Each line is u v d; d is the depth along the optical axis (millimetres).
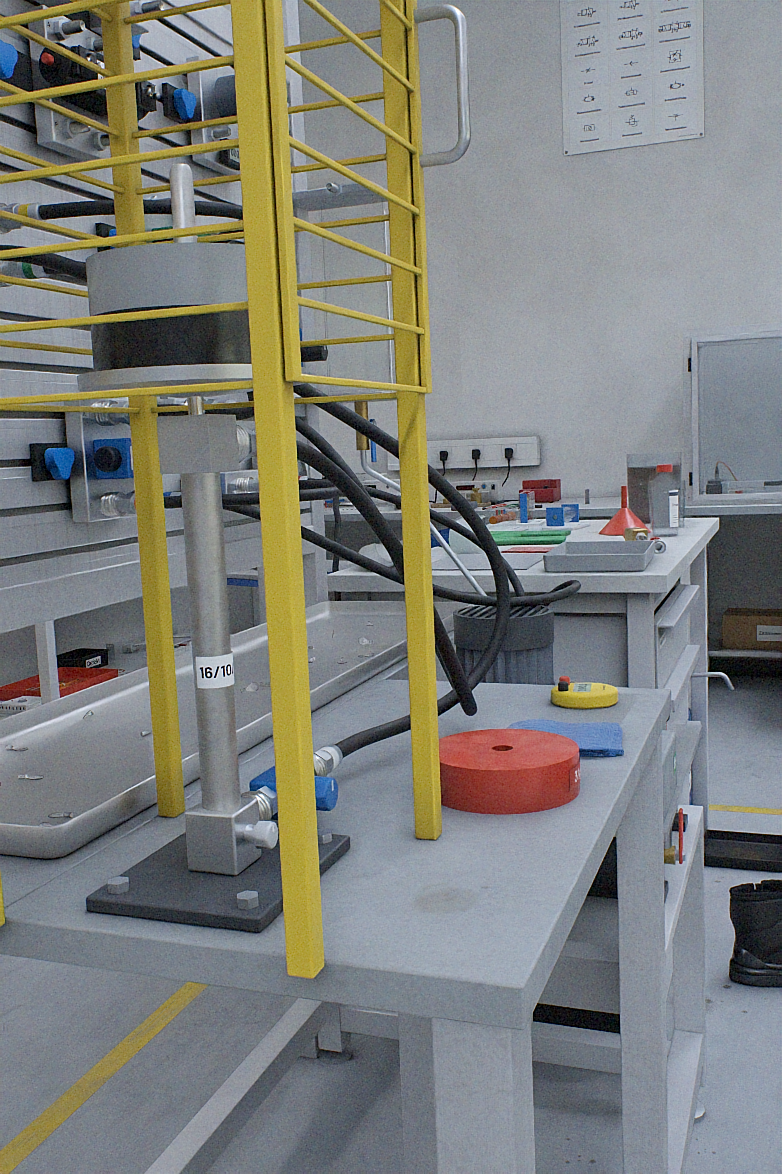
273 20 525
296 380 548
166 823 840
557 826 796
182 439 675
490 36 4913
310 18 5187
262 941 631
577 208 4879
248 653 1514
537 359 5025
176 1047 2031
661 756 1206
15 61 1110
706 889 2626
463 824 809
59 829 770
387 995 594
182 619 5035
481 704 1174
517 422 5094
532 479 5104
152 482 821
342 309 605
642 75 4710
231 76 1480
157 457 827
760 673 4853
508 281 5025
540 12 4826
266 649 1538
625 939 1210
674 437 4861
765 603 4819
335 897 688
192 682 1339
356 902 679
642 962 1206
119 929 656
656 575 1789
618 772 917
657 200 4759
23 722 1123
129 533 1344
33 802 897
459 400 5176
